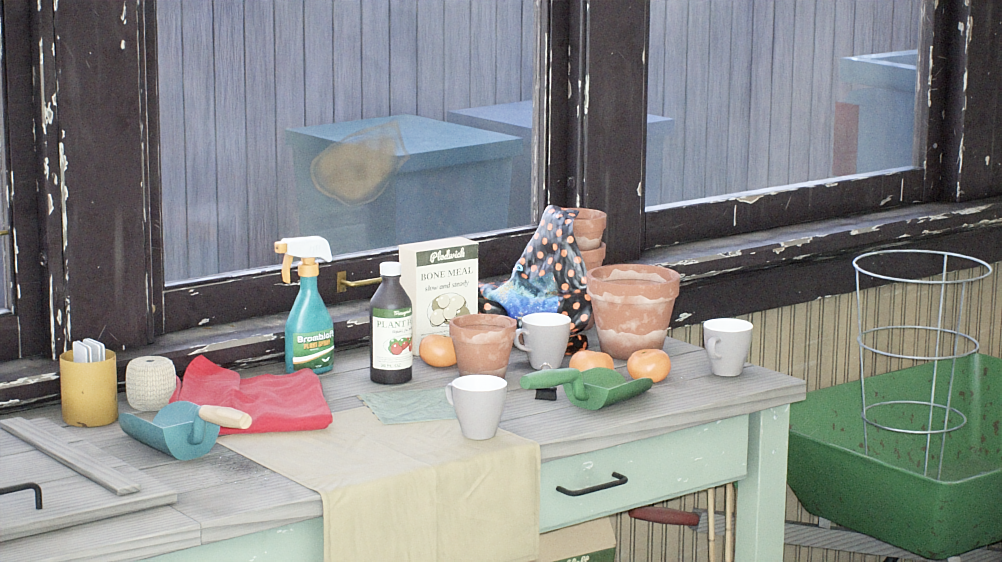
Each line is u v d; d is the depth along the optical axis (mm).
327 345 3463
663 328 3562
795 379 3460
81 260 3300
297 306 3437
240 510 2839
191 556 2828
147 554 2750
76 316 3314
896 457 4381
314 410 3208
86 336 3331
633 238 3998
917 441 4426
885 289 4463
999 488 3886
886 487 3913
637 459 3296
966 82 4492
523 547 3140
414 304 3558
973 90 4511
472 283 3609
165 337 3451
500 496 3092
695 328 4144
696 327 4145
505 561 3125
